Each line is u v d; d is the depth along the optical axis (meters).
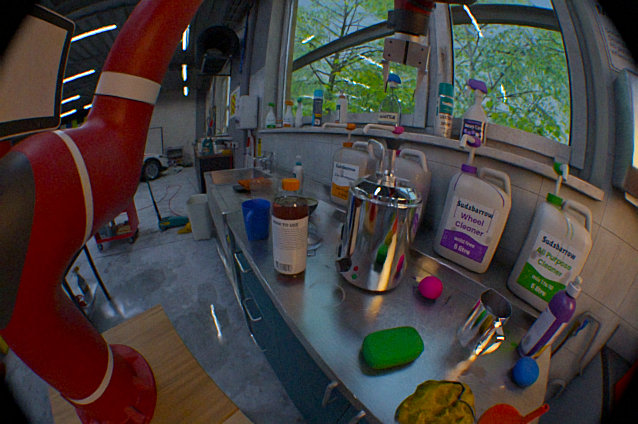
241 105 1.845
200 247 2.144
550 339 0.159
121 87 0.135
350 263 0.464
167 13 0.122
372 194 0.388
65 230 0.077
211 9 1.964
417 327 0.353
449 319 0.361
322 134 1.149
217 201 0.989
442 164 0.615
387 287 0.449
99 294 1.091
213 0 1.719
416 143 0.684
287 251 0.452
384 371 0.267
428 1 0.205
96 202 0.121
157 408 0.149
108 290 1.182
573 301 0.136
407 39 0.299
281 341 0.582
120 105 0.146
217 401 0.200
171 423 0.137
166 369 0.221
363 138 0.900
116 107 0.143
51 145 0.056
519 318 0.290
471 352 0.269
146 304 1.216
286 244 0.445
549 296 0.237
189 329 1.133
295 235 0.441
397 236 0.394
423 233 0.663
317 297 0.439
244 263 0.796
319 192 1.241
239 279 1.022
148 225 2.490
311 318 0.380
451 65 0.576
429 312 0.389
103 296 1.095
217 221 1.173
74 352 0.072
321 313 0.395
